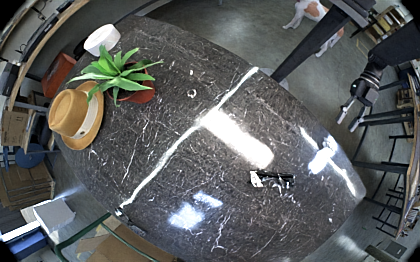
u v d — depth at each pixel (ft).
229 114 1.104
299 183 1.078
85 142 1.084
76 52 2.425
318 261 3.180
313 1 1.634
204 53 1.129
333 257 3.155
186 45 1.134
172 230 1.060
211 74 1.119
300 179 1.080
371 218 3.243
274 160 1.088
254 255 1.040
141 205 1.071
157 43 1.138
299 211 1.065
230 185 1.081
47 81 1.714
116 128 1.101
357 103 3.520
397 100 3.568
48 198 2.960
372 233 3.128
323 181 1.077
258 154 1.091
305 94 3.520
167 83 1.116
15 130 1.060
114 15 2.671
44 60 1.625
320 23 0.927
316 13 1.990
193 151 1.093
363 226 3.232
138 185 1.080
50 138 2.843
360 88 0.589
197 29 3.621
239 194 1.077
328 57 3.597
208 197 1.076
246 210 1.070
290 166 1.086
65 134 0.856
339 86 3.543
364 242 3.104
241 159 1.090
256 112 1.105
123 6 2.534
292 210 1.066
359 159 3.427
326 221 1.052
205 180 1.083
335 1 0.324
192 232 1.060
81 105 0.877
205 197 1.077
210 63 1.124
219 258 1.041
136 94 0.818
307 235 1.046
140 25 1.156
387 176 3.358
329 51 3.614
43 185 2.731
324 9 1.673
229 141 1.095
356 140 3.458
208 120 1.102
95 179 1.080
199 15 3.661
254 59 3.563
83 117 0.937
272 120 1.102
